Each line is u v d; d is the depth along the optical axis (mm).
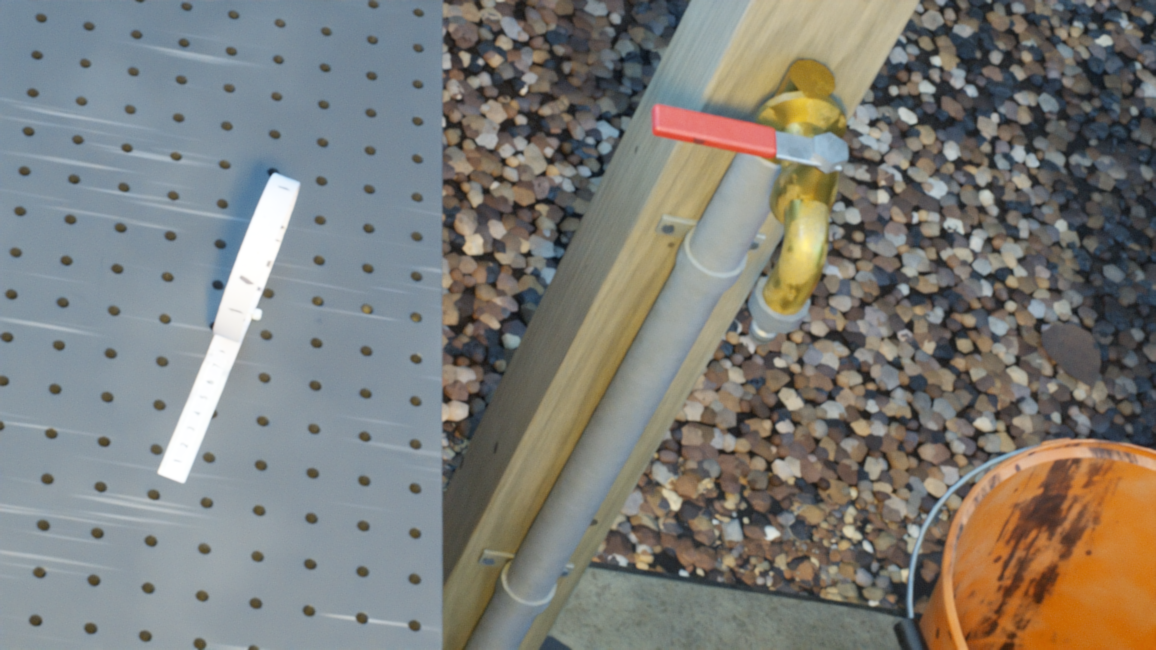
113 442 1445
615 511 2127
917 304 2703
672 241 1888
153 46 1592
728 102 1784
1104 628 2447
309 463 1471
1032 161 2847
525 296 2576
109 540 1413
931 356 2674
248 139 1575
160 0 1612
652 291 1928
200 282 1514
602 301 1936
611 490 2107
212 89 1587
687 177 1839
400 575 1450
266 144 1577
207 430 1465
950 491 2287
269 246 1439
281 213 1446
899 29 1733
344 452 1481
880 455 2592
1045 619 2459
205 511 1438
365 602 1435
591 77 2743
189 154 1558
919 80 2866
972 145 2838
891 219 2759
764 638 2449
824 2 1715
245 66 1603
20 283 1481
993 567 2397
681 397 2019
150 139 1556
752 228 1819
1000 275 2753
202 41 1604
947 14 2928
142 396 1465
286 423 1481
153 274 1508
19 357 1457
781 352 2631
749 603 2465
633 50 2779
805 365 2625
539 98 2711
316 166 1578
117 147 1547
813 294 2679
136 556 1413
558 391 2014
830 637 2469
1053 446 2312
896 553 2543
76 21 1587
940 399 2649
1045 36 2957
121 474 1436
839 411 2606
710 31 1788
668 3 2828
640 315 1948
